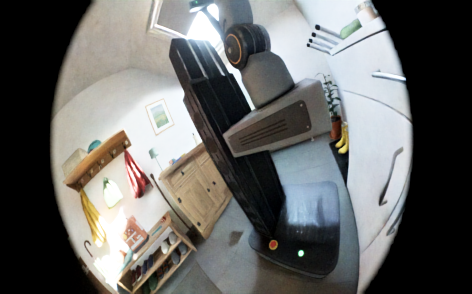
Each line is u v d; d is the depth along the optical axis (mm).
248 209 398
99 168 380
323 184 385
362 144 150
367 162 119
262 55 187
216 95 328
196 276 458
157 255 527
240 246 618
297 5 456
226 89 368
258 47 187
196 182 990
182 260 597
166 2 407
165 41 789
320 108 108
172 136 1219
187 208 831
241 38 163
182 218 1020
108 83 518
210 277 438
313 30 532
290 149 1335
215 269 497
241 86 1507
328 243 164
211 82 325
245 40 164
